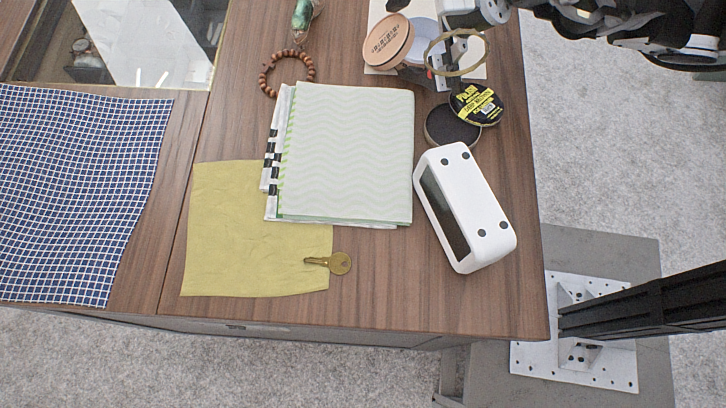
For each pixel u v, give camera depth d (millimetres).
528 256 474
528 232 485
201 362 1276
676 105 1607
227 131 539
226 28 605
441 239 466
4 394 1246
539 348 829
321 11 615
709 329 521
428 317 450
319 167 491
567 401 802
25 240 486
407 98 527
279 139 516
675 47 431
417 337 739
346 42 592
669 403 798
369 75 570
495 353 836
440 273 468
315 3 580
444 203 438
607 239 922
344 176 488
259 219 493
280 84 566
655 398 802
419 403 1228
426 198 479
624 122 1580
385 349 1285
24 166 523
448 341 727
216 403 1233
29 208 502
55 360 1282
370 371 1262
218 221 493
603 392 807
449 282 464
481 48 585
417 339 791
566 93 1632
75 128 543
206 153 528
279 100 537
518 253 475
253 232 487
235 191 507
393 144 505
